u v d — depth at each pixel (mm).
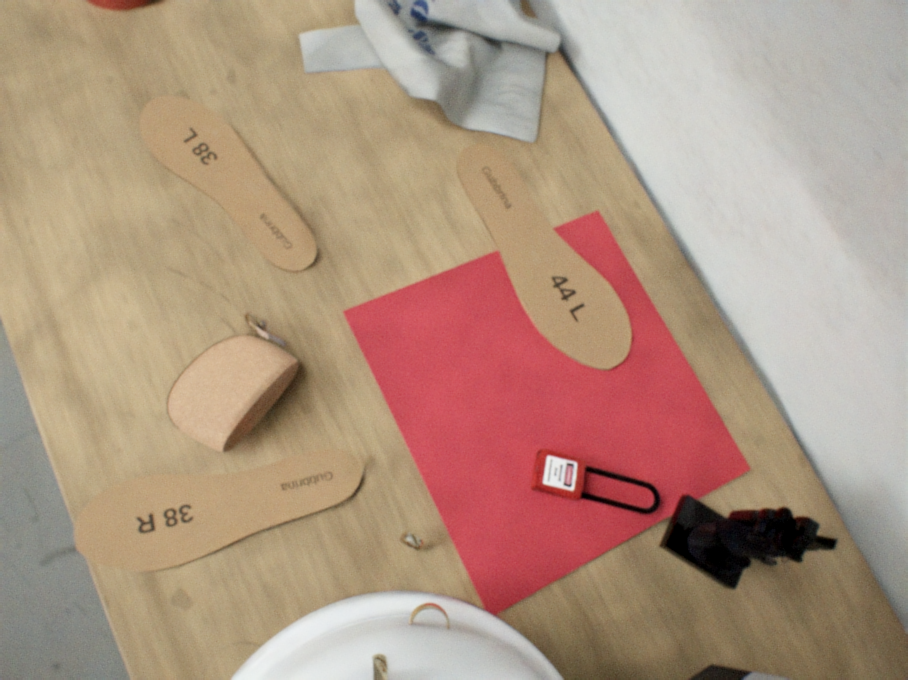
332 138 762
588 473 692
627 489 694
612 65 804
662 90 747
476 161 775
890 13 499
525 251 751
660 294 774
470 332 716
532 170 795
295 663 354
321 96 776
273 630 602
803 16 562
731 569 656
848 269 623
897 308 592
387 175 760
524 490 675
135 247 686
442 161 778
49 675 1305
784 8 575
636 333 750
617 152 824
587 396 717
